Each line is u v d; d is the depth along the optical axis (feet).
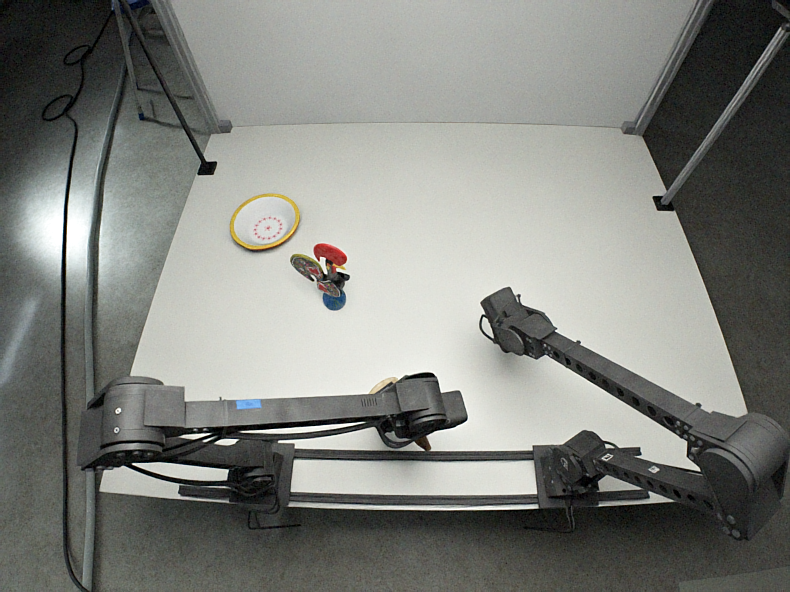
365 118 4.967
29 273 7.001
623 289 3.812
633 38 3.907
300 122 5.022
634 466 2.053
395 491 3.025
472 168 4.600
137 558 4.817
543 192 4.413
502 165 4.618
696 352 3.484
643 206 4.306
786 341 6.028
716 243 6.990
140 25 11.025
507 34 3.984
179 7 3.723
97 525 4.997
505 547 4.853
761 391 5.655
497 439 3.190
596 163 4.626
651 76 4.272
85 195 7.900
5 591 4.539
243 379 3.470
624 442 3.140
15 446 5.487
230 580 4.717
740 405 3.235
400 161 4.674
